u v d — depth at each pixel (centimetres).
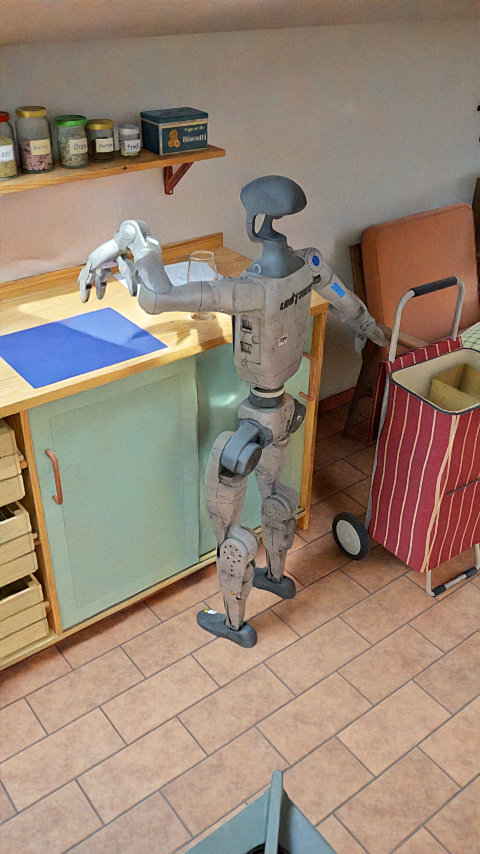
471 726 201.1
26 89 194.2
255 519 251.2
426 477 214.1
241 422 192.6
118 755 192.4
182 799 182.9
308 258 180.3
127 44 205.2
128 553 216.9
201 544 239.5
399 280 284.2
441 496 215.9
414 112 284.5
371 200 291.5
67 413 181.6
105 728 198.9
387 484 230.5
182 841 174.3
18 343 191.2
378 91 268.7
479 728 200.6
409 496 223.2
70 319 203.6
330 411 333.7
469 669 216.8
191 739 196.5
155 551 223.7
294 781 187.2
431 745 196.1
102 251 167.0
